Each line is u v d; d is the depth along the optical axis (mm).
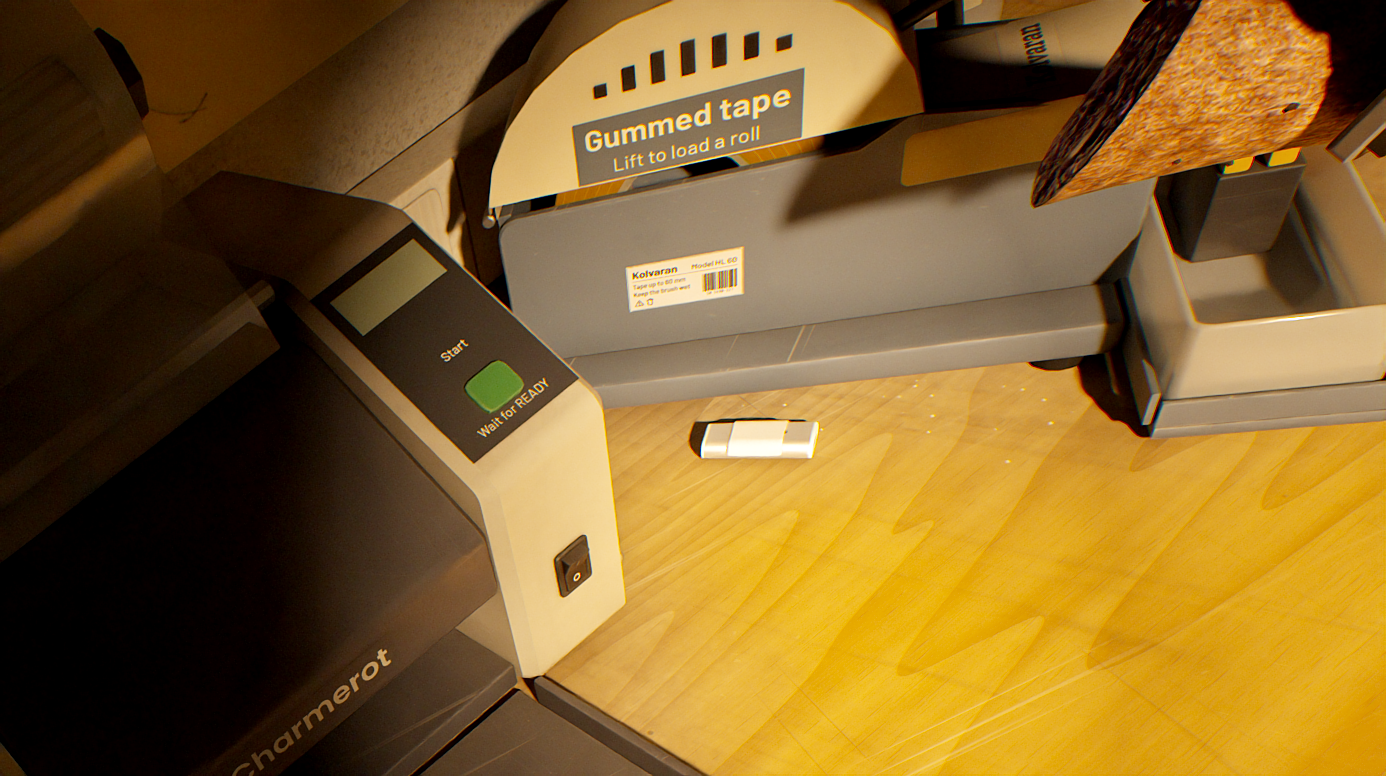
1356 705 375
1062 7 708
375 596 434
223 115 653
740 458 570
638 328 612
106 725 423
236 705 425
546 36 566
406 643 448
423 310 439
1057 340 505
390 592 434
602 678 516
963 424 524
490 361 432
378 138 715
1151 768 390
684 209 548
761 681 479
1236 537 431
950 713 434
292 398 451
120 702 425
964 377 542
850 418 556
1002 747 416
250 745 428
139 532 439
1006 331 513
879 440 539
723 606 513
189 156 656
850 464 537
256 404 450
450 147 680
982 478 499
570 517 455
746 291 572
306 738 444
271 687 426
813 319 572
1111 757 398
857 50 466
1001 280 524
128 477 446
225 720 424
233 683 427
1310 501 428
